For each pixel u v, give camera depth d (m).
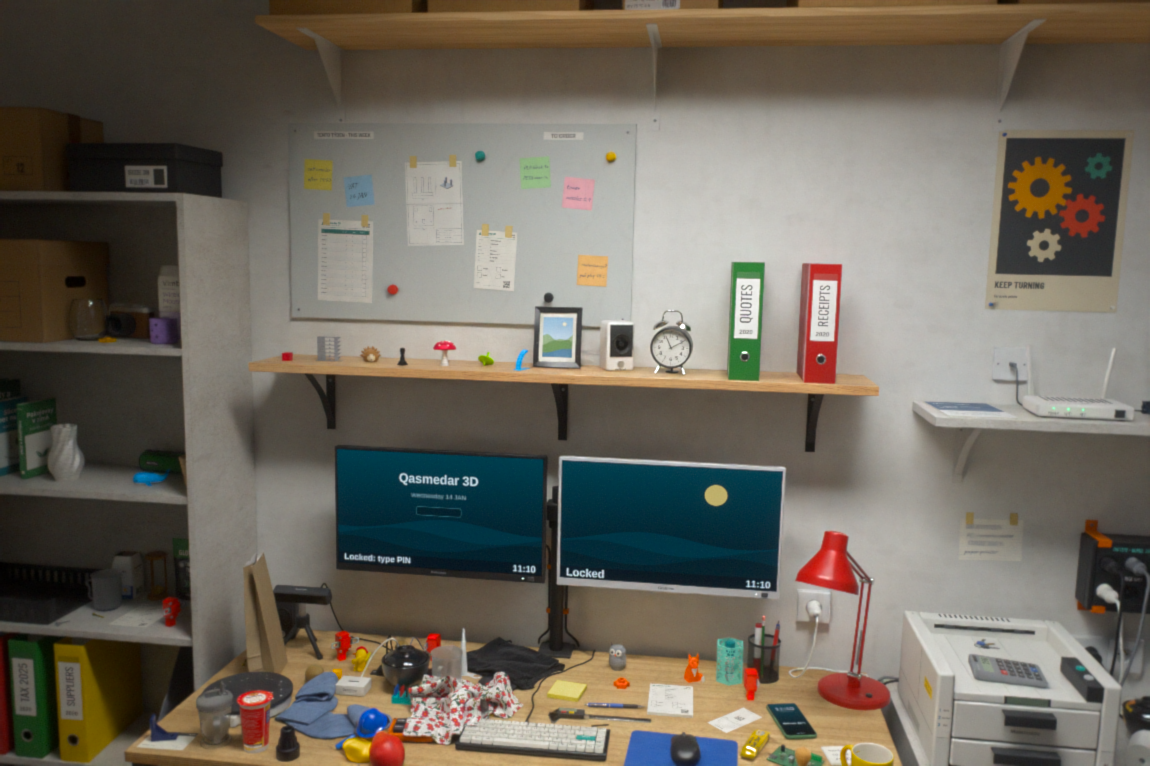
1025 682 1.981
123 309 2.462
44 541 2.675
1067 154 2.190
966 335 2.276
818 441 2.359
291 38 2.272
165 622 2.408
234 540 2.477
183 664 2.513
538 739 1.983
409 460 2.353
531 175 2.354
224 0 2.416
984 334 2.270
